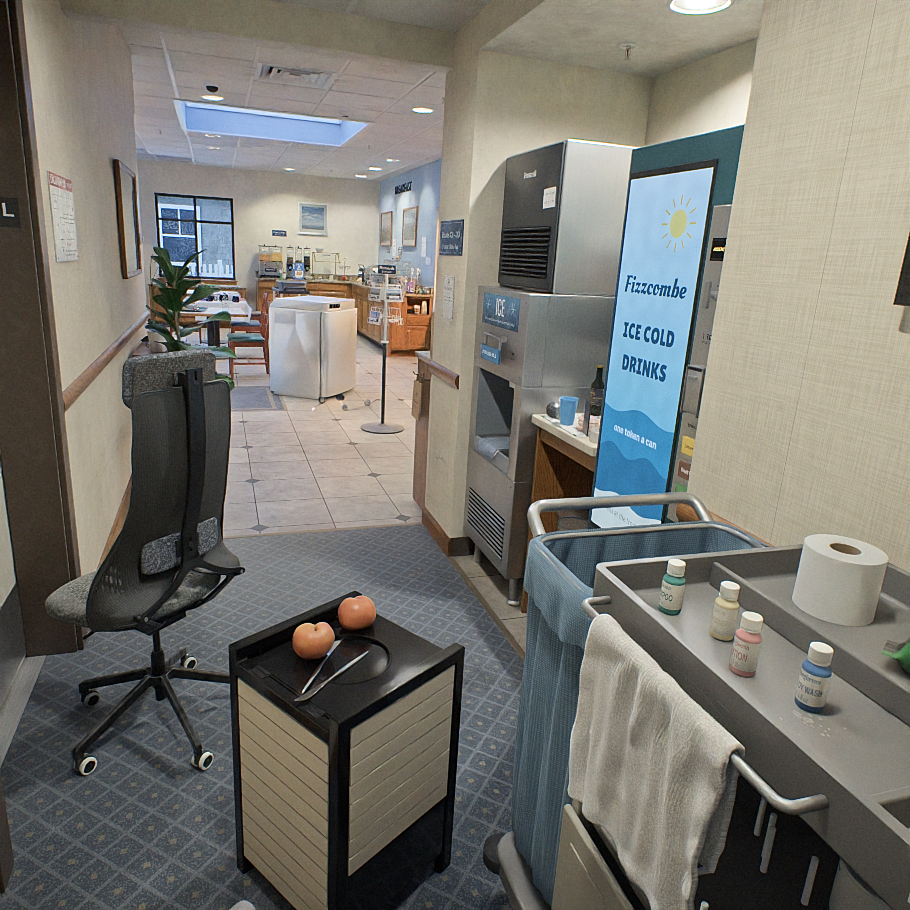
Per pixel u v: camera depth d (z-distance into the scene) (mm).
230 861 1681
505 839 1503
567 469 2808
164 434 1732
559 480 2811
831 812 622
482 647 2666
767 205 1384
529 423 2735
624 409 2072
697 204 1725
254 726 1485
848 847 606
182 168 11727
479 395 3158
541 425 2629
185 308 7227
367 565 3308
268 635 1543
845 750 729
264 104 6406
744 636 841
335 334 6788
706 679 784
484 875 1682
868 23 1158
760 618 838
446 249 3306
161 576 1899
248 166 11551
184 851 1701
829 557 983
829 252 1248
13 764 1948
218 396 1879
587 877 1058
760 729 705
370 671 1488
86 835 1731
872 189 1162
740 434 1480
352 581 3139
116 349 3549
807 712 789
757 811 1140
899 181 1115
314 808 1379
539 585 1244
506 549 2888
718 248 1654
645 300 1950
